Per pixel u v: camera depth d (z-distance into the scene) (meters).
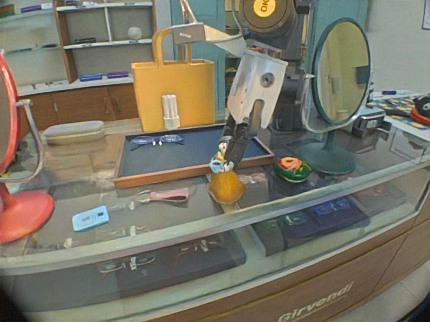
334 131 0.493
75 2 1.419
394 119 0.770
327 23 2.224
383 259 0.725
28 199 0.371
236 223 0.377
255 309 0.548
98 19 1.651
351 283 0.710
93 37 1.625
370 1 2.282
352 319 0.936
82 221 0.350
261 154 0.538
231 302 0.491
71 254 0.308
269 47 0.312
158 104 0.649
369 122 0.658
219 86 2.152
